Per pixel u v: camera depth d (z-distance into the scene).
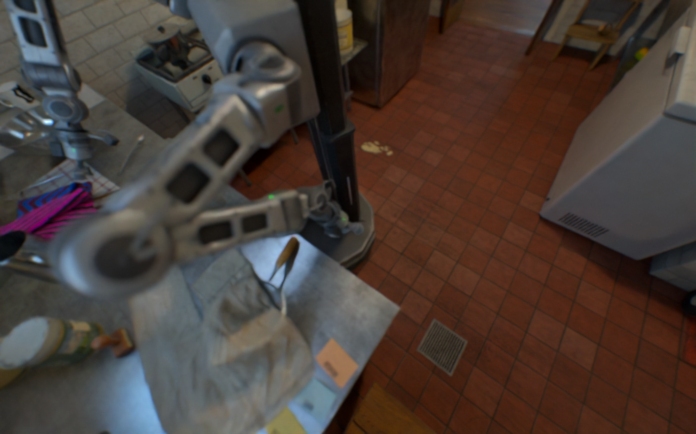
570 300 1.346
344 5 1.561
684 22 1.185
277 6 0.440
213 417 0.466
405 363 1.260
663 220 1.151
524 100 2.158
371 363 1.273
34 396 0.517
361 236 1.348
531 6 2.958
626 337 1.242
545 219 1.591
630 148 1.027
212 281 0.607
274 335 0.474
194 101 1.257
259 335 0.475
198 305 0.585
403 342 1.307
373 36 1.742
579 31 2.176
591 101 2.090
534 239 1.530
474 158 1.882
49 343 0.467
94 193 0.787
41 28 0.551
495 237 1.557
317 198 0.515
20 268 0.553
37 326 0.474
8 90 0.974
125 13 1.215
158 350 0.534
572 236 1.521
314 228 1.395
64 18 1.078
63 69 0.593
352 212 1.257
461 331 1.312
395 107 2.245
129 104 1.402
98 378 0.524
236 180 1.959
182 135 0.363
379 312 0.546
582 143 1.571
